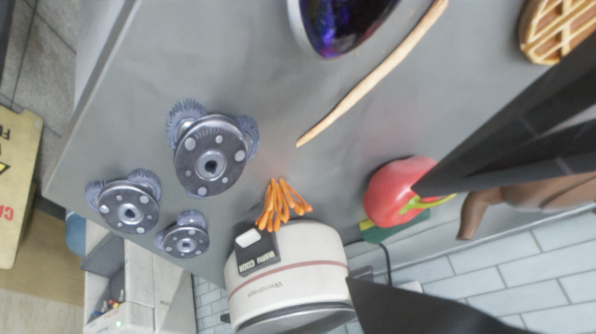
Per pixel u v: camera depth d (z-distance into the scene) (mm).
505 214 387
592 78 50
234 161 247
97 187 276
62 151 242
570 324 341
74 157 248
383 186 283
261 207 348
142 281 665
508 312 381
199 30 168
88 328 755
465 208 328
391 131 254
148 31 166
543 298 360
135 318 612
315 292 322
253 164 277
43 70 741
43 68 736
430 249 444
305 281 327
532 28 173
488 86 221
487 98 231
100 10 281
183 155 235
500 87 223
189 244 392
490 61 202
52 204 1240
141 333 658
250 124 225
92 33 293
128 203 289
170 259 463
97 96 199
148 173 268
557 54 193
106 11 263
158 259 746
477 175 82
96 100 202
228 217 362
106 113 212
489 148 73
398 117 241
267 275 351
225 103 213
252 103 215
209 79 195
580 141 64
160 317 689
